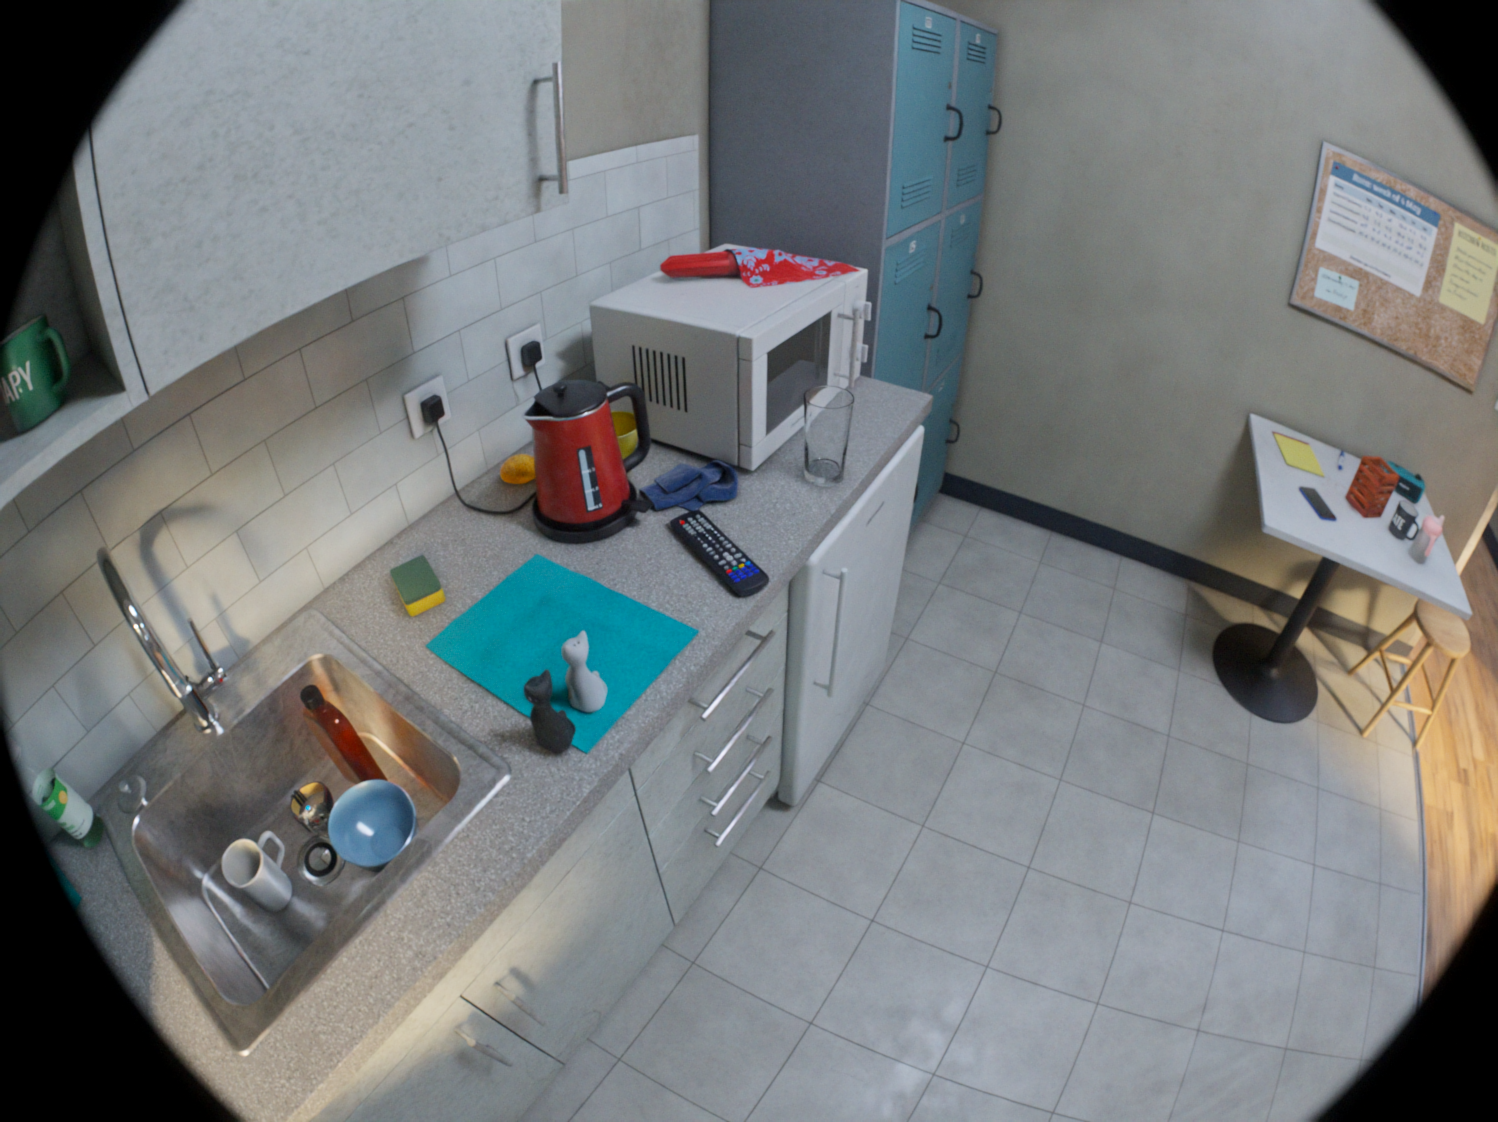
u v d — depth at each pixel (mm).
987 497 2745
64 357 366
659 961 1383
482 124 645
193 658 783
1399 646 1999
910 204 1526
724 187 1559
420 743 838
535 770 782
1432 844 1372
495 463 1294
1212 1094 990
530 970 834
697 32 1300
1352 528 1492
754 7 1249
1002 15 1702
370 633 937
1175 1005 1209
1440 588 1289
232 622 844
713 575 1066
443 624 963
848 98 1293
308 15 399
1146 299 2010
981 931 1442
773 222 1553
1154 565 2495
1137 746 1853
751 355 1126
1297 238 1606
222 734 754
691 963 1384
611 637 953
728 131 1466
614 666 914
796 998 1322
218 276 449
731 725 1216
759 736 1374
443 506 1190
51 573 531
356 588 1012
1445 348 1427
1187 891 1459
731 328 1131
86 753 600
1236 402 2009
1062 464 2501
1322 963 1189
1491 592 2330
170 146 348
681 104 1368
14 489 307
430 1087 660
